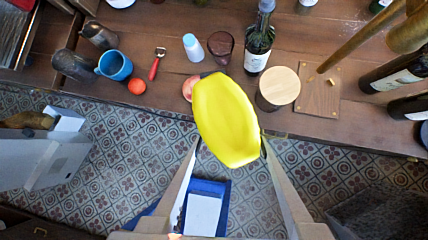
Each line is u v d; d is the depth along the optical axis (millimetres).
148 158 1561
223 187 1309
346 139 557
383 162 1342
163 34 691
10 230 1265
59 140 1350
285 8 650
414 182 1297
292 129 581
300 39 625
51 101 1766
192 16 689
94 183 1582
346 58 596
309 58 611
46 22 770
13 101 1820
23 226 1343
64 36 746
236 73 632
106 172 1585
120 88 676
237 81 628
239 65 636
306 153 1417
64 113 1525
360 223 1043
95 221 1528
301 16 638
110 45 672
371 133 551
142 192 1520
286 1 653
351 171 1359
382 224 956
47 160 1301
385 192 1163
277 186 123
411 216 899
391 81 462
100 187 1570
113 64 680
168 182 1508
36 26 705
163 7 711
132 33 708
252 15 660
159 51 681
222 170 1473
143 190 1522
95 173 1596
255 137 163
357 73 584
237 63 638
